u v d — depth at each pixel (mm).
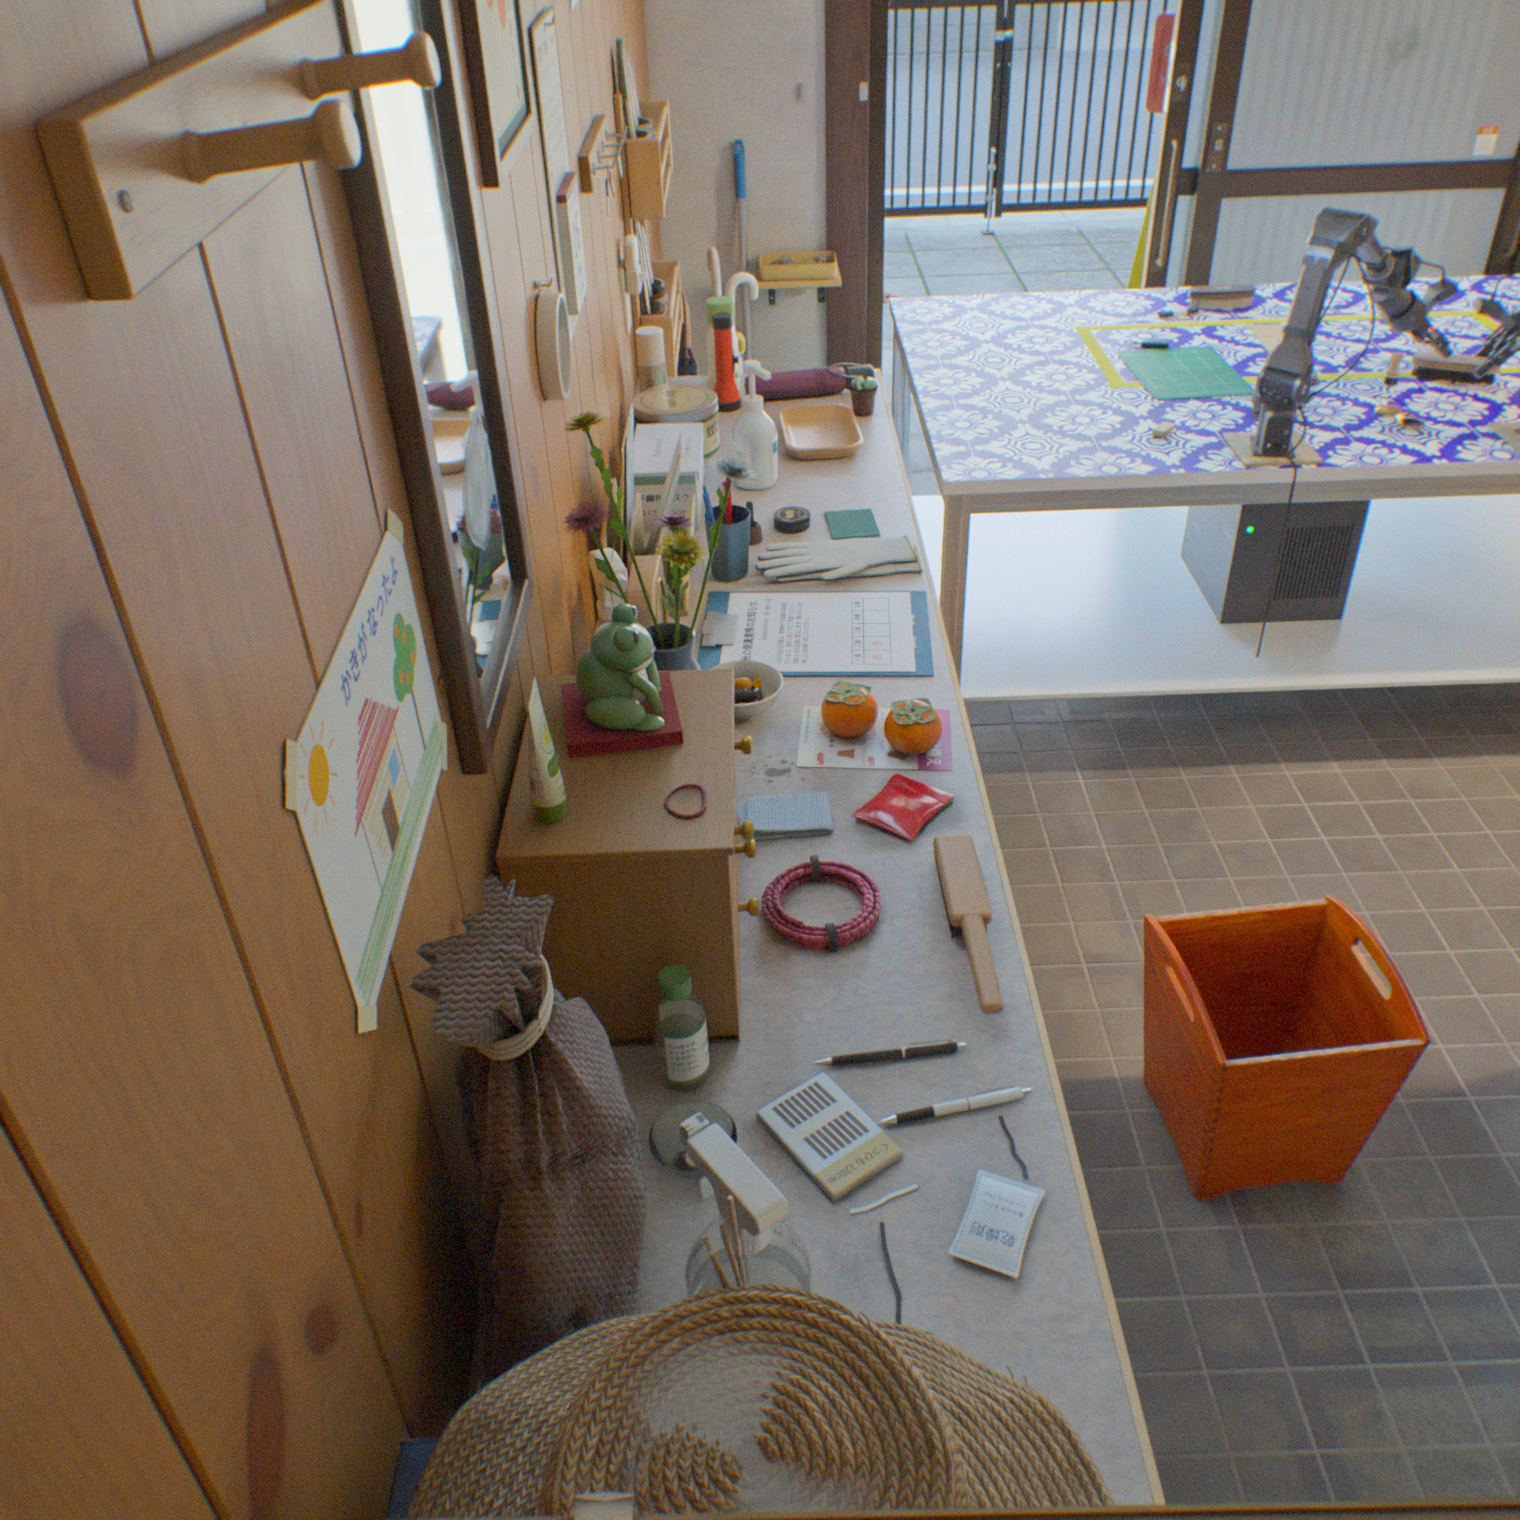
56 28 468
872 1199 1098
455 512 1002
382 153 838
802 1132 1144
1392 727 3158
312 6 698
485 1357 906
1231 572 3029
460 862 1023
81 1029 460
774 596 1918
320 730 711
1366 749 3090
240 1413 580
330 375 755
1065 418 2774
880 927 1360
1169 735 3160
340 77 679
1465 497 3605
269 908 634
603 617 1558
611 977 1189
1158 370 2974
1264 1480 1775
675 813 1136
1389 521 3504
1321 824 2876
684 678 1315
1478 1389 1865
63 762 455
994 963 1313
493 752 1160
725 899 1139
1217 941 2171
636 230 2683
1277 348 2507
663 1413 605
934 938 1345
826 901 1395
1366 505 2939
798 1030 1251
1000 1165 1121
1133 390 2888
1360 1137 2060
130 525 509
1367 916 2643
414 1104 871
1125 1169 2180
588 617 1815
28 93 448
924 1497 575
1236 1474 1784
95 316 488
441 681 977
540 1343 860
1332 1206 2110
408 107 907
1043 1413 724
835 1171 1111
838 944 1334
